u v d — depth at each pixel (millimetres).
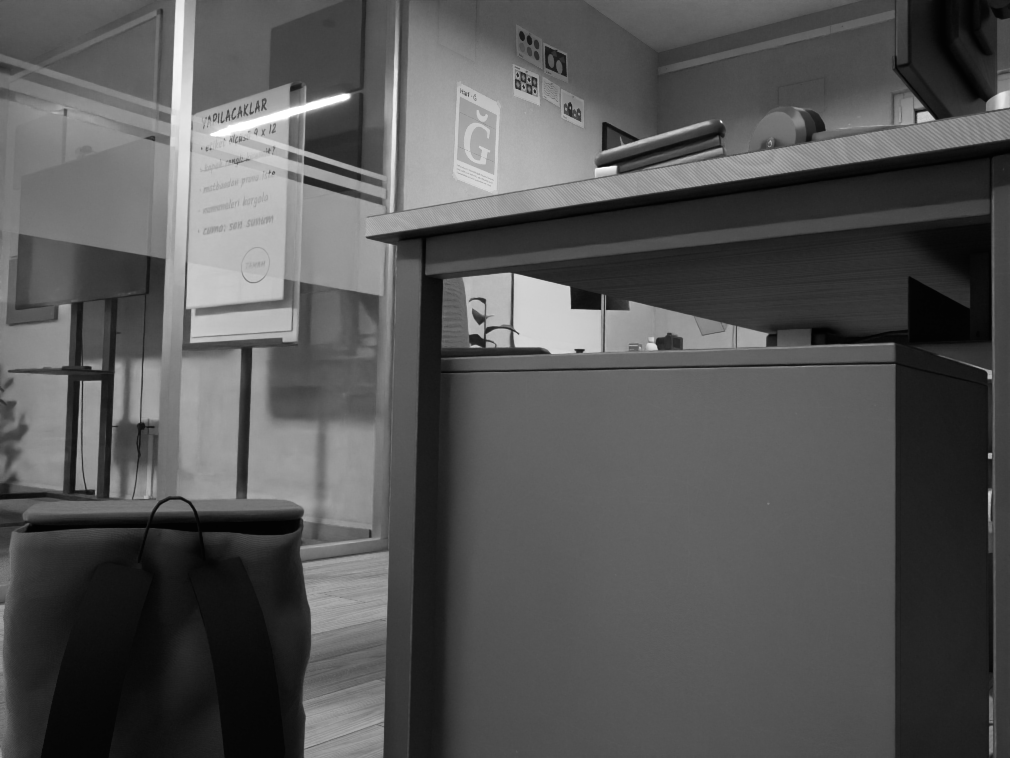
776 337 1905
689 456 864
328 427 3856
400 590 1000
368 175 3787
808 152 728
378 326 3649
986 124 651
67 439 4555
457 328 2349
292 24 4104
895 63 1030
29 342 5515
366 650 2025
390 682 1002
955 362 938
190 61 2932
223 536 933
